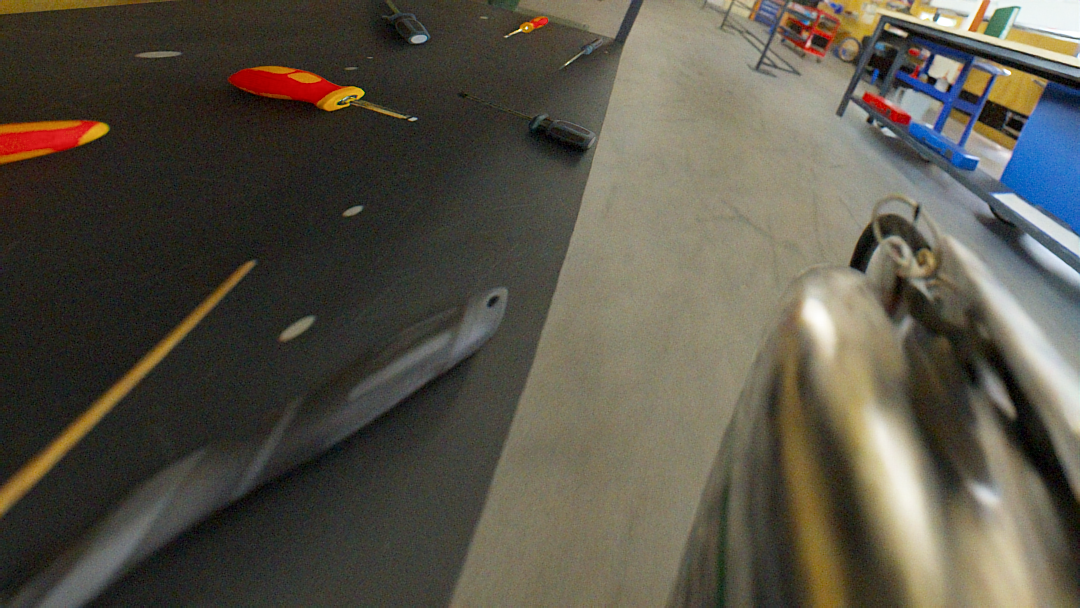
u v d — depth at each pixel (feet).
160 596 0.497
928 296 0.523
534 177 1.126
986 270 0.509
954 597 0.364
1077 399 0.340
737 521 0.475
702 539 0.549
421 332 0.639
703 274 1.683
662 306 1.458
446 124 1.199
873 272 2.297
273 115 1.029
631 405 1.153
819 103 6.433
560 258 0.914
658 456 1.089
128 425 0.574
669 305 1.474
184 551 0.515
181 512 0.500
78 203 0.771
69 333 0.634
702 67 5.263
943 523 0.394
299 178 0.890
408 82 1.334
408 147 1.060
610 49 2.632
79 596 0.469
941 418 0.445
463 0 2.361
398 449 0.593
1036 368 0.355
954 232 3.526
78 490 0.538
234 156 0.902
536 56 1.972
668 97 3.553
